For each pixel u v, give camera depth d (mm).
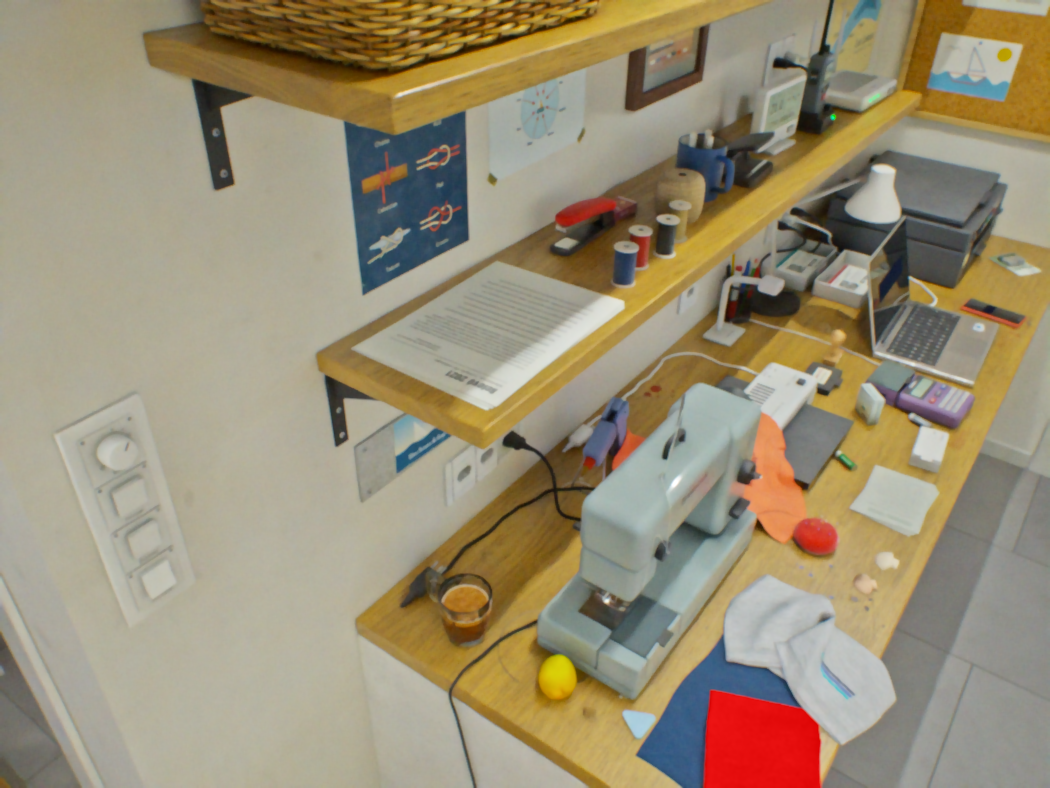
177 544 947
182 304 850
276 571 1116
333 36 630
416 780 1462
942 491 1587
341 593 1255
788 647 1258
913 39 2430
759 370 1910
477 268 1220
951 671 2159
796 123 1715
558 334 1068
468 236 1195
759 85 1866
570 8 772
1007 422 2807
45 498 802
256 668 1154
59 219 719
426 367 999
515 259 1247
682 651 1272
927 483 1597
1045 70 2287
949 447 1697
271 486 1050
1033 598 2367
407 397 959
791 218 2295
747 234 1371
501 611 1326
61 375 771
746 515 1409
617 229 1343
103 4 686
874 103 1927
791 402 1691
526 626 1296
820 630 1256
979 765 1948
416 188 1071
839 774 1921
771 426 1620
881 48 2507
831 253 2323
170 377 869
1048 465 2781
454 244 1176
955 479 1616
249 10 666
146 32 718
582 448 1664
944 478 1618
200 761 1128
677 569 1306
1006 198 2499
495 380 980
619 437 1593
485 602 1251
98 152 726
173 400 883
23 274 711
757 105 1578
